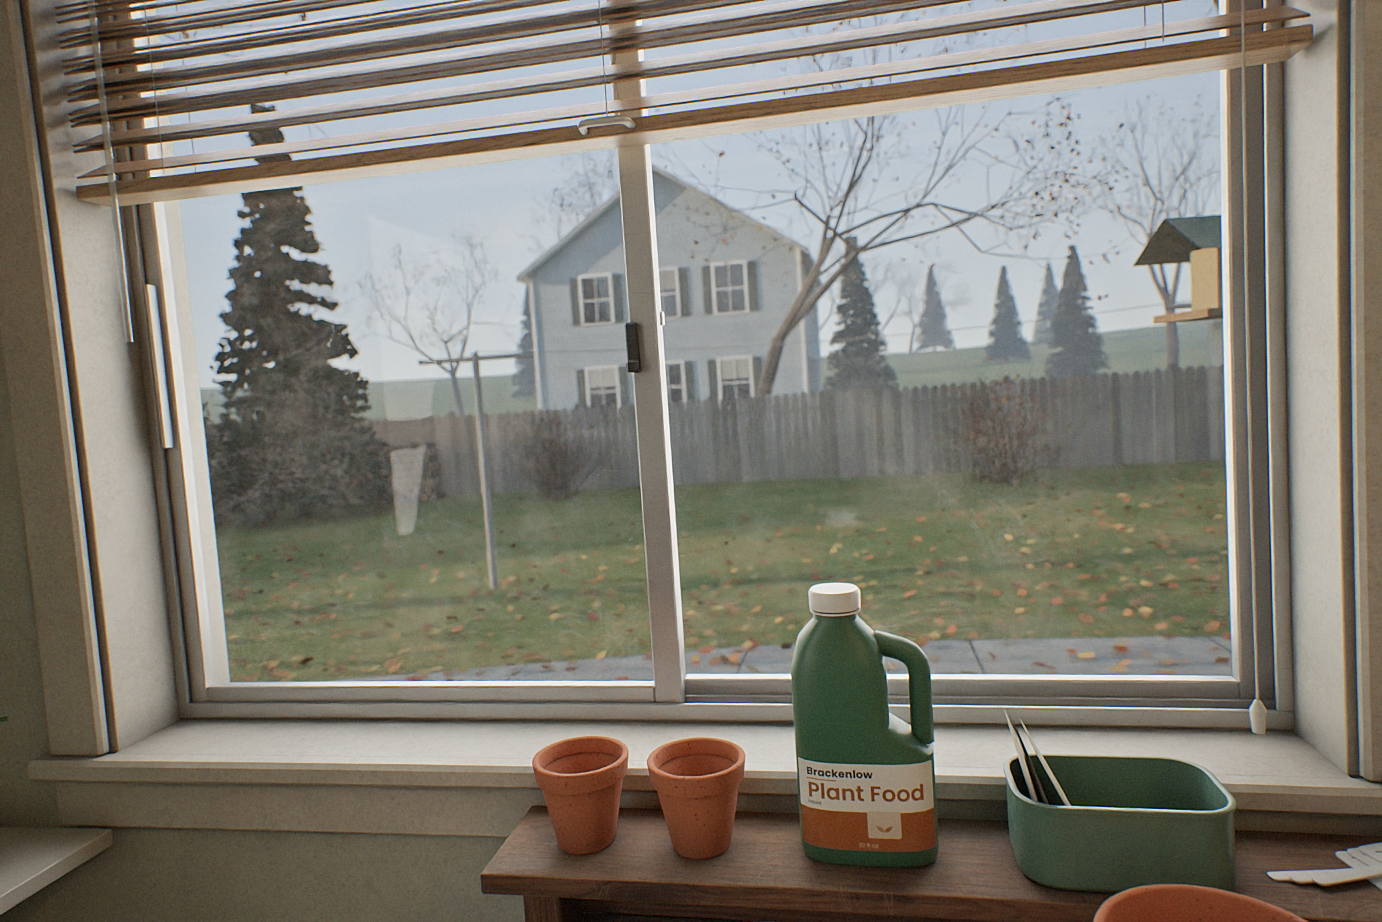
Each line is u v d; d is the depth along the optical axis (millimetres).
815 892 725
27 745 1053
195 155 1011
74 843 986
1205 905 630
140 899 1040
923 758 737
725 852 790
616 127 879
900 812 738
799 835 811
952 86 816
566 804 790
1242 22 762
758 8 879
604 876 765
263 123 978
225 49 962
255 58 958
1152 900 635
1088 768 781
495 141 904
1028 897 697
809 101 841
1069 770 784
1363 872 697
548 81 897
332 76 941
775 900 732
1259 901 615
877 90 829
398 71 942
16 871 934
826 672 741
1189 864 679
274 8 942
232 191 1006
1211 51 773
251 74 956
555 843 826
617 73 877
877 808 741
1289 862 725
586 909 885
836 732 743
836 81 838
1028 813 709
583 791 781
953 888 714
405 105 940
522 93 897
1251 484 787
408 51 922
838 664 740
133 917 1044
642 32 869
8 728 1057
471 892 957
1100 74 799
